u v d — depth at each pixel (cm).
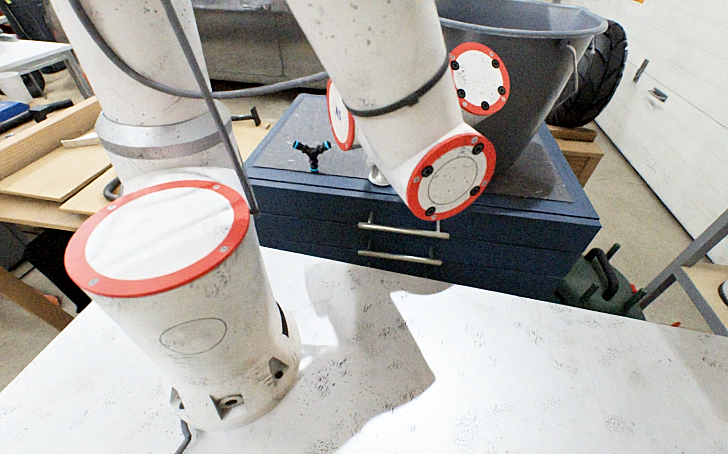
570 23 60.2
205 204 24.9
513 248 63.4
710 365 38.5
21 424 31.9
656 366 38.2
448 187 25.4
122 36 22.6
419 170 23.0
